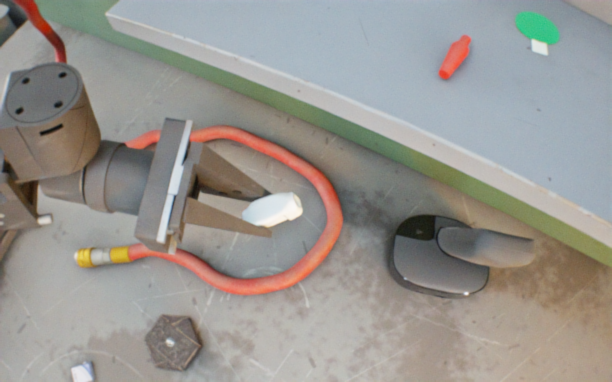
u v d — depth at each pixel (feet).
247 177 1.092
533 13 0.720
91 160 0.894
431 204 1.451
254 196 1.140
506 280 1.305
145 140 1.589
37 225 0.922
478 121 0.599
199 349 1.200
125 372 1.212
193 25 0.734
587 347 1.165
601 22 0.719
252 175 1.540
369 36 0.692
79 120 0.753
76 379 1.189
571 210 0.537
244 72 0.714
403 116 0.607
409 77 0.643
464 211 1.432
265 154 1.580
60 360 1.226
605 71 0.648
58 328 1.282
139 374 1.210
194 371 1.216
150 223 0.879
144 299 1.332
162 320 1.233
